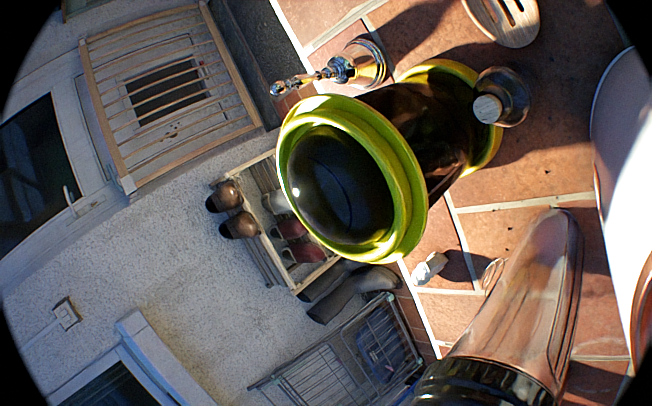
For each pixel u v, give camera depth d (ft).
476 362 0.410
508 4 0.531
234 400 3.930
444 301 1.274
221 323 4.025
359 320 5.328
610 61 0.427
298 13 1.019
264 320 4.435
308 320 4.895
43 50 2.387
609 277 0.662
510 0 0.520
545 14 0.495
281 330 4.591
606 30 0.390
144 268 3.459
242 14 4.070
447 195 1.019
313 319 4.738
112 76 3.336
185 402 3.320
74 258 2.849
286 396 4.468
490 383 0.364
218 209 3.651
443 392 0.408
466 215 0.997
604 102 0.381
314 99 0.541
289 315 4.706
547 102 0.625
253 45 4.295
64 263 2.738
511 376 0.359
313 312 4.573
